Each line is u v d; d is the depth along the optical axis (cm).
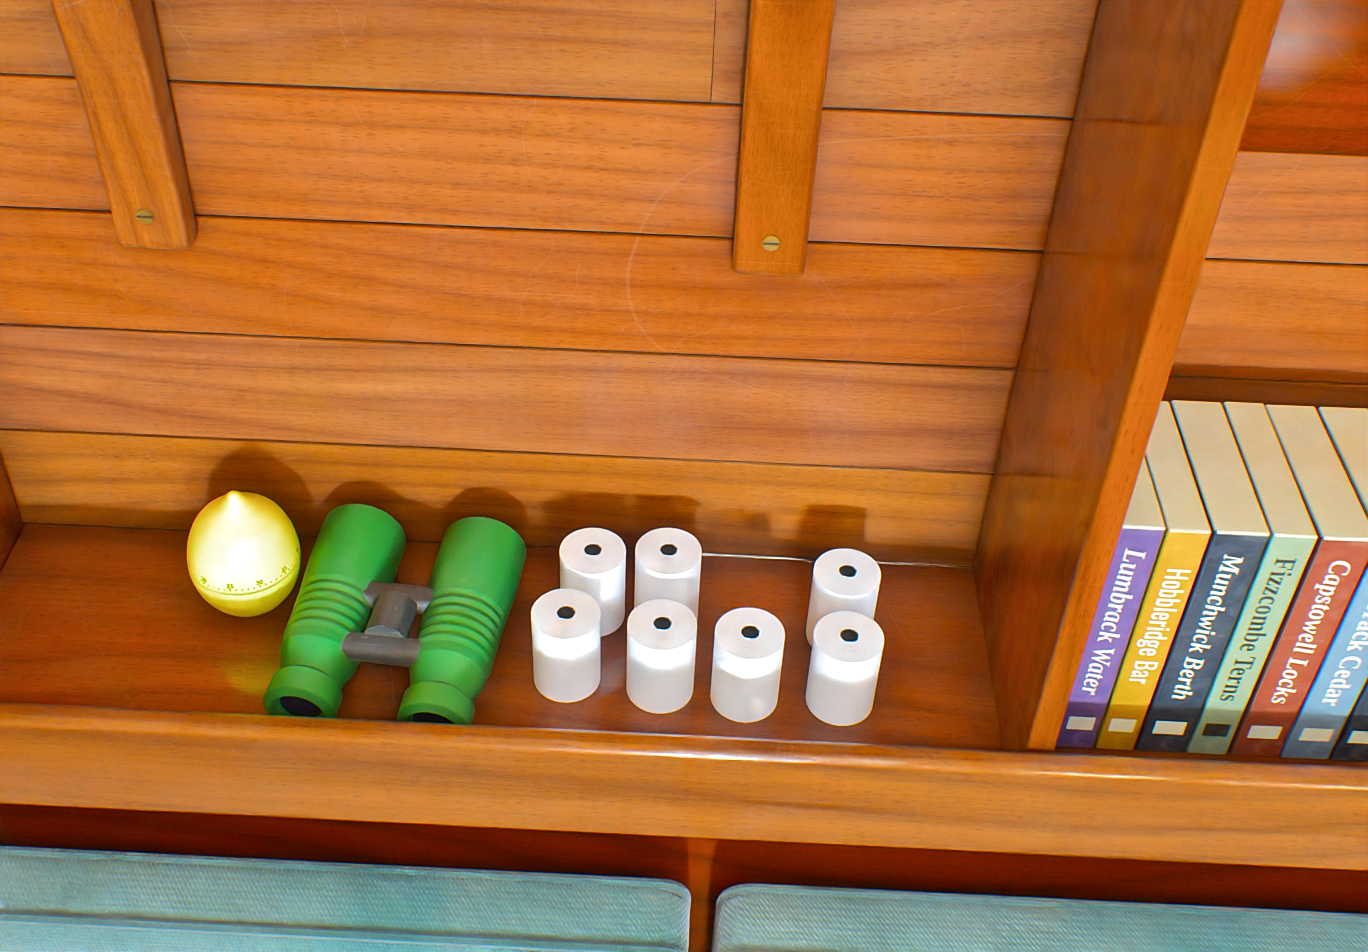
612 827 89.2
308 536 104.4
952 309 89.9
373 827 95.4
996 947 88.0
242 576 93.9
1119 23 73.2
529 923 88.5
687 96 81.7
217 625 97.6
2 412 98.2
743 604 100.1
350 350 93.8
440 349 93.4
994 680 94.6
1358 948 88.3
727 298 90.1
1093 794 85.3
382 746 85.2
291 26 80.0
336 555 95.1
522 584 101.0
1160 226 65.4
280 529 95.1
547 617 90.9
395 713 92.5
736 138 83.2
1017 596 89.3
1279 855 88.2
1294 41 76.3
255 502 94.8
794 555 103.5
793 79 77.3
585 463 98.9
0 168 86.4
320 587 93.5
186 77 82.2
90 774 88.0
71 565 101.4
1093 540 74.9
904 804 86.6
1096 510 73.7
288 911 88.7
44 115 84.1
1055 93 80.7
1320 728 89.5
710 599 100.4
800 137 79.9
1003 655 92.4
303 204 87.1
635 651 90.4
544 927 88.3
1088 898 97.1
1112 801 85.6
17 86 83.0
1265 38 57.7
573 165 84.7
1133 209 69.5
